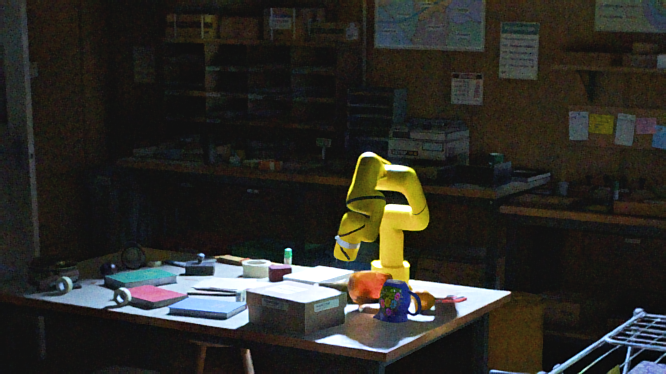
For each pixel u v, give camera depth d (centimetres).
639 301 664.0
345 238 420.4
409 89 697.6
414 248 693.8
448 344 679.5
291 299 394.2
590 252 601.2
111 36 783.9
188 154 704.1
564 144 663.2
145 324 424.3
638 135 642.0
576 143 658.3
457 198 627.1
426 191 629.2
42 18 733.0
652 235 585.1
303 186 667.2
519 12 657.9
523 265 690.2
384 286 407.8
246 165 694.4
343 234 419.6
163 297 428.2
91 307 425.7
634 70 611.7
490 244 624.0
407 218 445.5
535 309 590.6
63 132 761.5
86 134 778.5
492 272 627.0
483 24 667.7
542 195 622.5
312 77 716.7
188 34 724.4
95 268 484.7
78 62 764.0
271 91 701.3
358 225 417.7
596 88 648.2
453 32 676.6
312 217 746.0
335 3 705.9
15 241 628.8
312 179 658.4
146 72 776.6
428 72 689.9
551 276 676.8
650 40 629.6
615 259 596.2
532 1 653.2
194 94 730.0
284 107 735.9
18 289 450.0
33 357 641.5
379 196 421.5
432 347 673.5
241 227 771.4
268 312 402.0
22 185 618.3
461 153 657.2
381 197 421.9
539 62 659.1
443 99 689.5
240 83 713.6
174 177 705.1
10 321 455.5
